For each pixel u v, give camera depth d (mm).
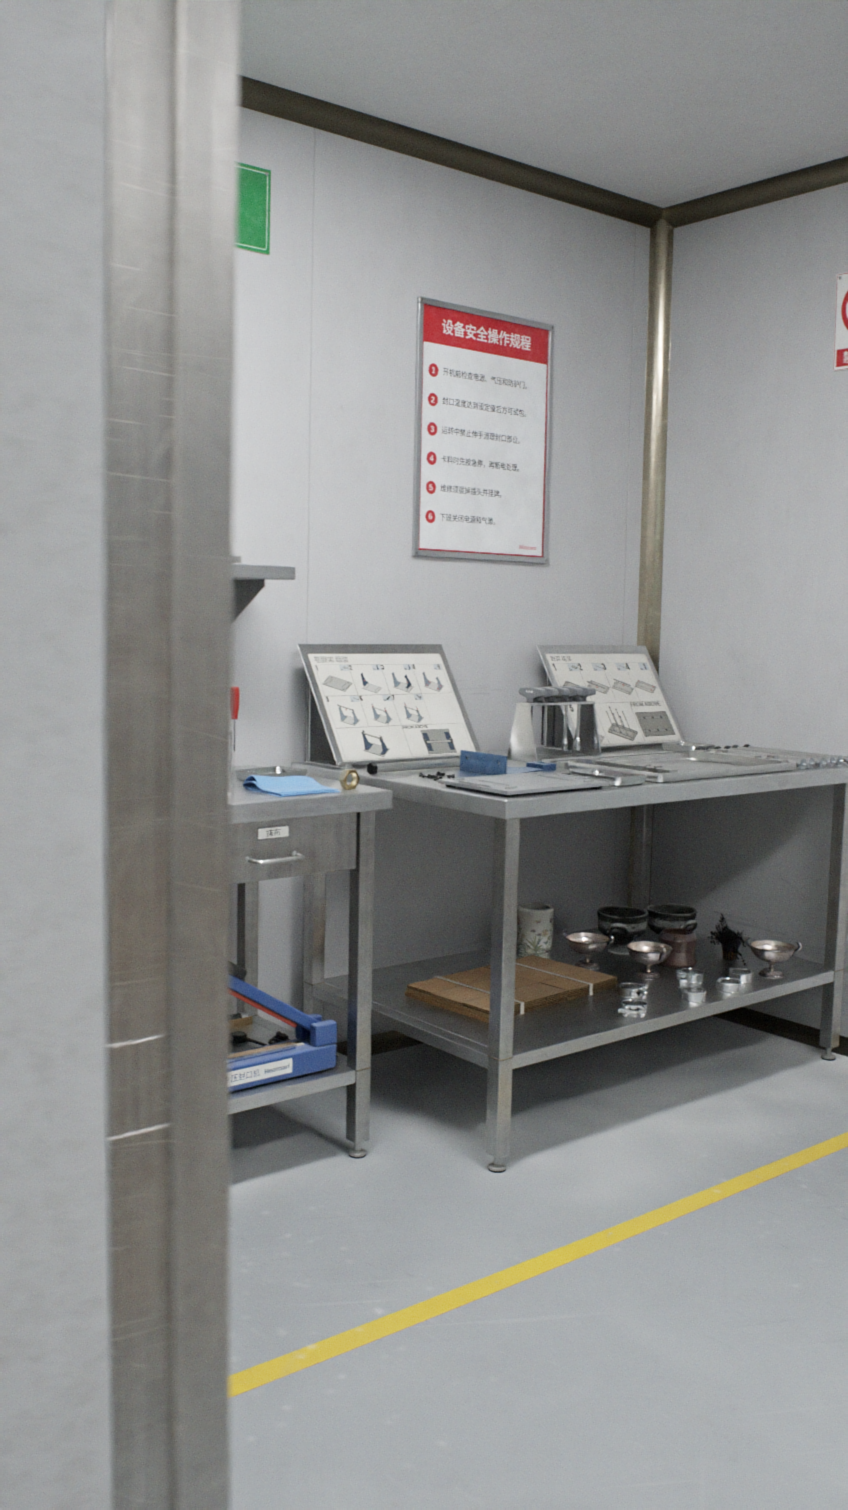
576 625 3896
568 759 3313
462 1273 2333
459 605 3607
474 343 3549
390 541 3440
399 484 3442
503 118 3224
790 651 3690
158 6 410
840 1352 2085
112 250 408
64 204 396
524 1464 1793
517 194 3604
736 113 3147
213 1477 470
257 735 3240
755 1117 3106
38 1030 415
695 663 3956
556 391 3762
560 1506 1705
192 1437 463
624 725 3786
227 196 428
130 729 427
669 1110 3144
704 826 3958
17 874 406
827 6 2571
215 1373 467
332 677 3242
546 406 3735
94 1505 443
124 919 432
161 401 424
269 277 3142
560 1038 2885
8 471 392
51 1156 422
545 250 3687
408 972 3403
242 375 3121
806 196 3570
